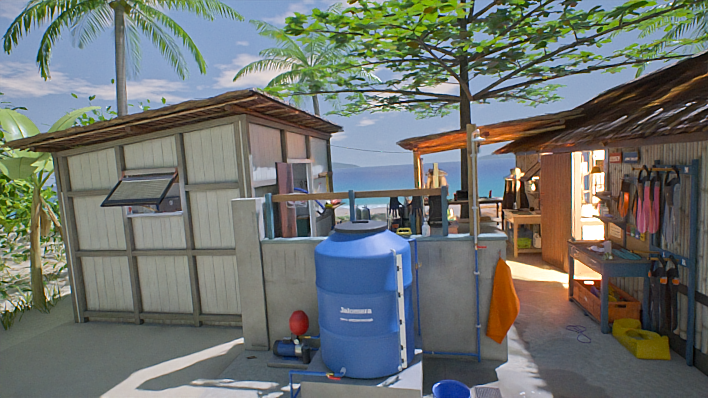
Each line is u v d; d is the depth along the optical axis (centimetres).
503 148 825.7
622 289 412.2
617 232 411.1
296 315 336.9
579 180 531.2
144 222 447.9
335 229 282.2
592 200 852.3
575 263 544.1
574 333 369.7
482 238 318.3
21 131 543.8
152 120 396.9
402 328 259.4
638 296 380.2
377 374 260.6
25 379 345.2
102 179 453.9
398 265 255.2
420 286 335.3
